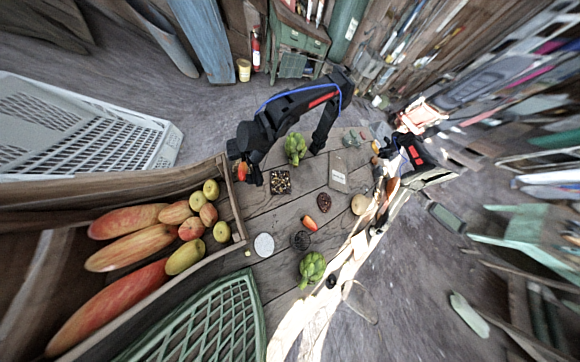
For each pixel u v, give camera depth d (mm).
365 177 813
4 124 910
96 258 287
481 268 2156
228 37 1531
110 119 1085
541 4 5683
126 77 1251
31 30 1163
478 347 1568
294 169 637
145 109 1185
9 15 1135
